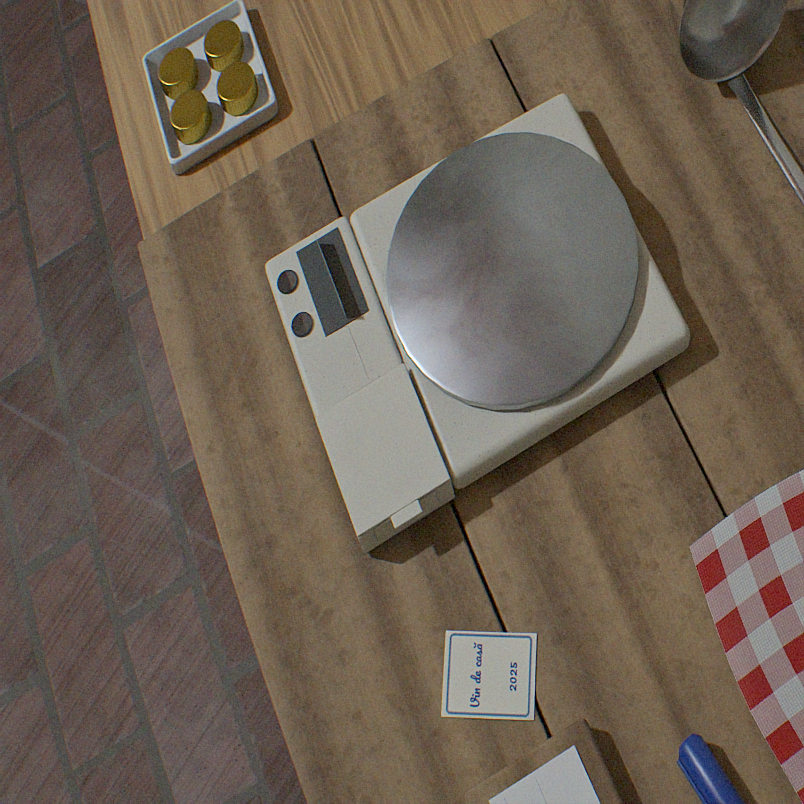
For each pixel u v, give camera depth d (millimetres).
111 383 1660
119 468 1609
